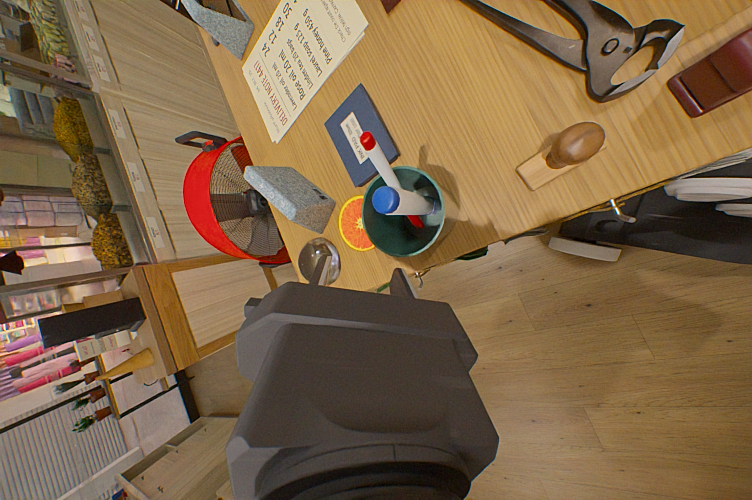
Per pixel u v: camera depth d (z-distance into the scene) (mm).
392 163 254
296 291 98
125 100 1158
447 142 222
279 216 366
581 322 906
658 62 140
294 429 55
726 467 766
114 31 1207
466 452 63
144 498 1654
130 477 2342
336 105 280
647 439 857
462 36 203
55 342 703
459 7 201
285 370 68
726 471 767
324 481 51
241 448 51
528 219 198
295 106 311
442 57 213
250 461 53
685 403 792
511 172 199
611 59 152
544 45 170
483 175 210
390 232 208
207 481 1657
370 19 243
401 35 229
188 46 1578
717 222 599
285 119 324
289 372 67
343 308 95
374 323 92
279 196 255
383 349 84
